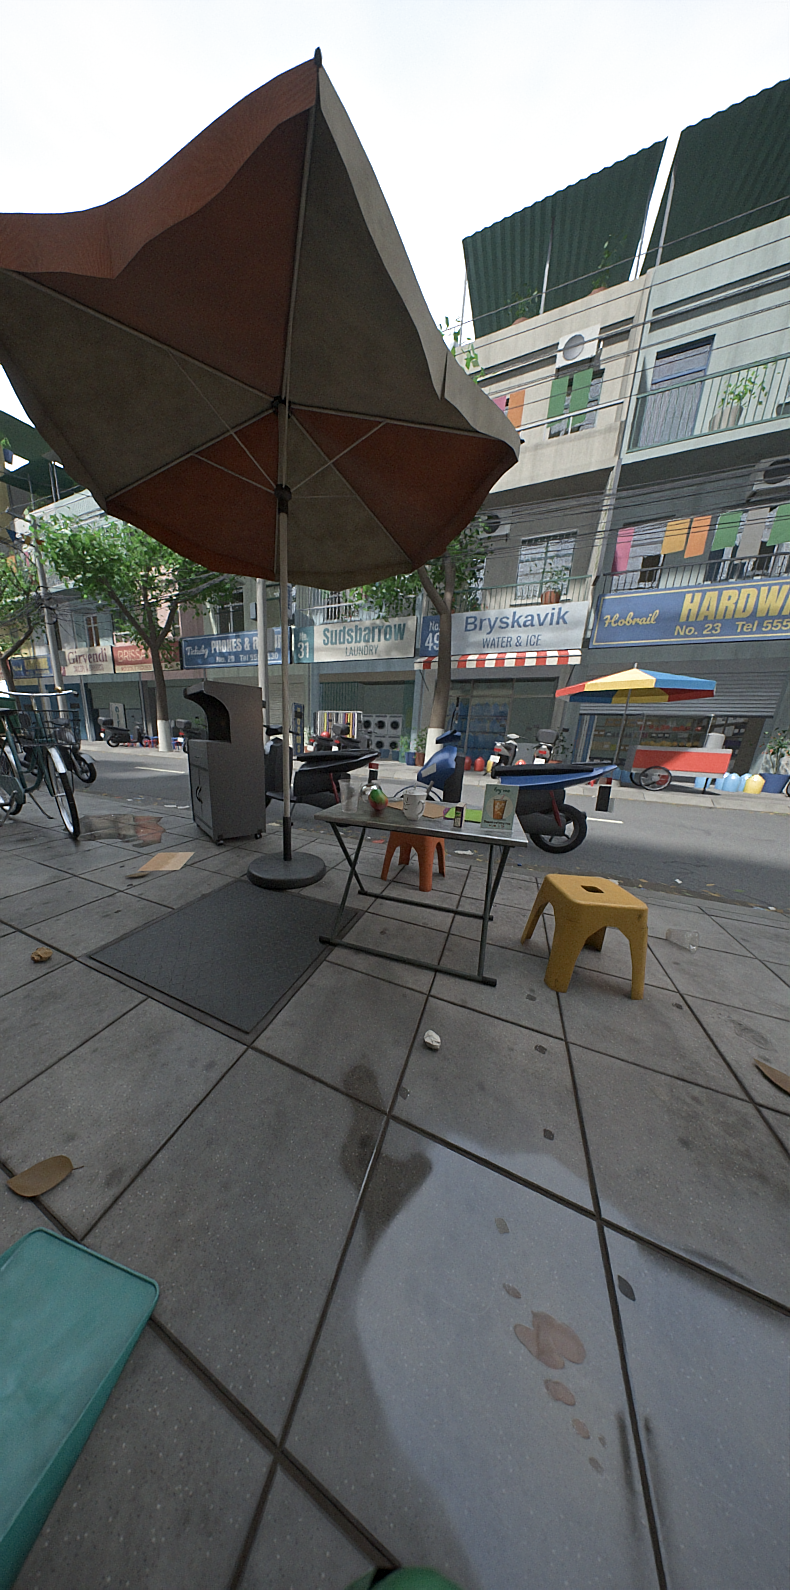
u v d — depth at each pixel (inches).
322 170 28.14
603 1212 23.75
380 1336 18.39
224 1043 35.37
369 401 51.71
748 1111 30.84
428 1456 15.31
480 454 55.57
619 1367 17.75
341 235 32.11
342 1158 26.15
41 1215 22.33
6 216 29.86
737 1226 23.28
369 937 55.29
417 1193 24.34
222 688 86.88
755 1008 43.52
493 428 46.53
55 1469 13.78
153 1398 16.34
